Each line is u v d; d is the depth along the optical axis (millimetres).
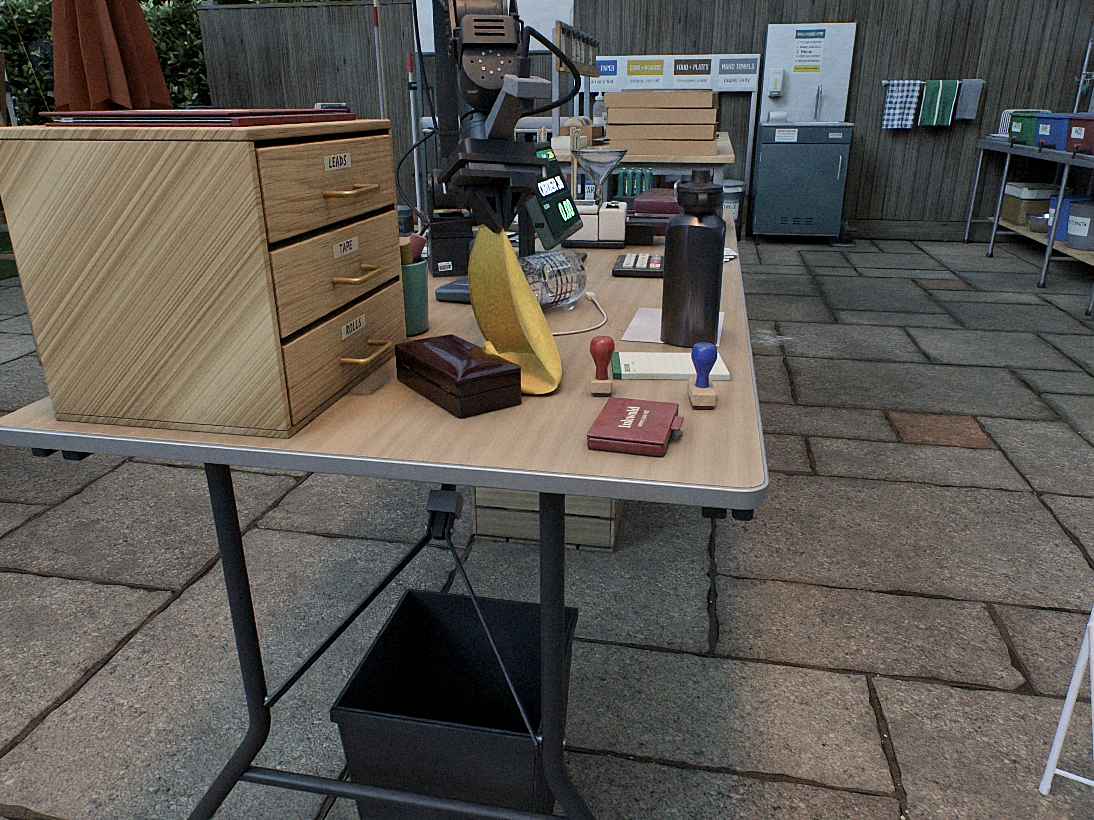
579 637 1663
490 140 833
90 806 1264
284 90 6813
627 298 1257
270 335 703
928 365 3333
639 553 1962
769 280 4911
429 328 1096
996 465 2423
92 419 775
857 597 1785
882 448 2545
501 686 1281
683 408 809
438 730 990
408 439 738
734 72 6026
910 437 2626
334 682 1530
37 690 1513
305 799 1274
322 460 710
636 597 1788
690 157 2479
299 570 1896
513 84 741
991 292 4585
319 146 755
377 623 1702
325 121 825
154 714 1453
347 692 1047
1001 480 2328
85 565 1920
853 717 1438
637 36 6130
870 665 1571
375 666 1134
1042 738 1390
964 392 3026
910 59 5833
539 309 864
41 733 1411
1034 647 1621
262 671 930
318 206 761
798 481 2328
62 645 1638
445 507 1009
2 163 694
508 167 844
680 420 737
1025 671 1557
